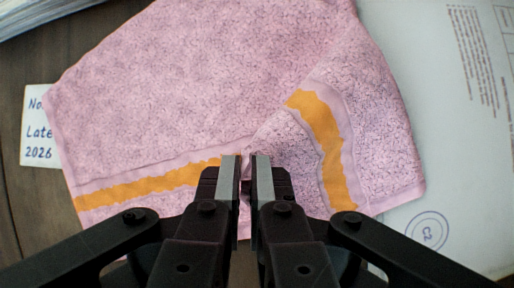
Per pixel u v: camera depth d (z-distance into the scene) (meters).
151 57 0.204
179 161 0.203
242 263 0.214
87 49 0.223
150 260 0.088
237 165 0.124
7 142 0.226
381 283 0.091
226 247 0.097
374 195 0.179
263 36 0.181
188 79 0.201
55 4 0.206
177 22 0.196
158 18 0.199
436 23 0.187
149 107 0.205
